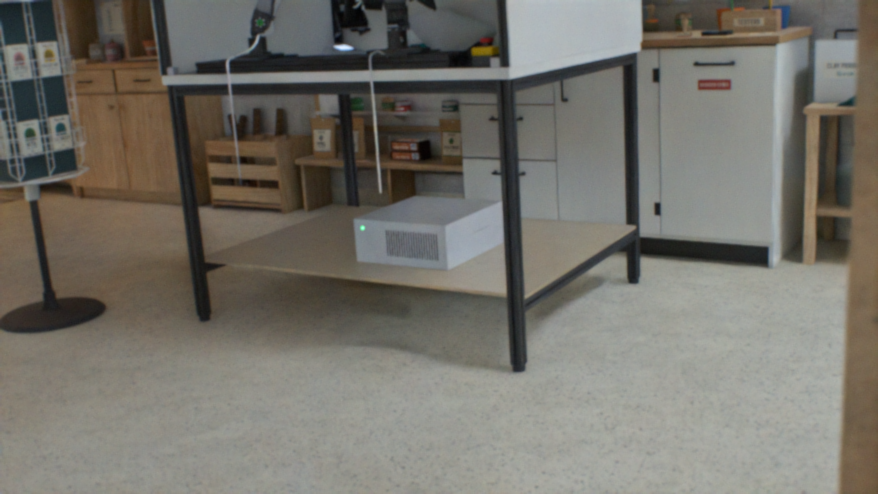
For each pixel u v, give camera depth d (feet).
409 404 9.023
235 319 11.850
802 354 9.575
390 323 11.333
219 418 8.979
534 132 13.712
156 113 18.757
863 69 3.652
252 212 18.084
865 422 3.972
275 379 9.844
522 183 14.013
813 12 13.115
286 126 18.559
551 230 12.025
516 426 8.415
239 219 17.549
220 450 8.317
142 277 14.051
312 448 8.247
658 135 12.761
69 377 10.256
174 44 11.272
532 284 9.854
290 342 10.908
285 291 12.889
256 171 17.822
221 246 15.607
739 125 12.167
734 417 8.297
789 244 13.149
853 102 11.823
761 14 12.402
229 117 17.854
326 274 10.781
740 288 11.761
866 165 3.730
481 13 12.569
